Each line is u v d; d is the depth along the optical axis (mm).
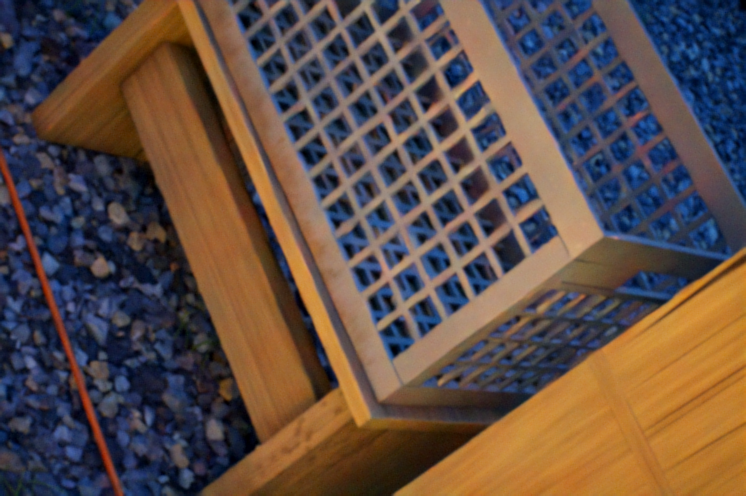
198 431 1986
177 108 1973
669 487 1460
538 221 2991
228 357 1881
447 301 1906
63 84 2054
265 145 1829
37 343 1870
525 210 1620
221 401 2049
